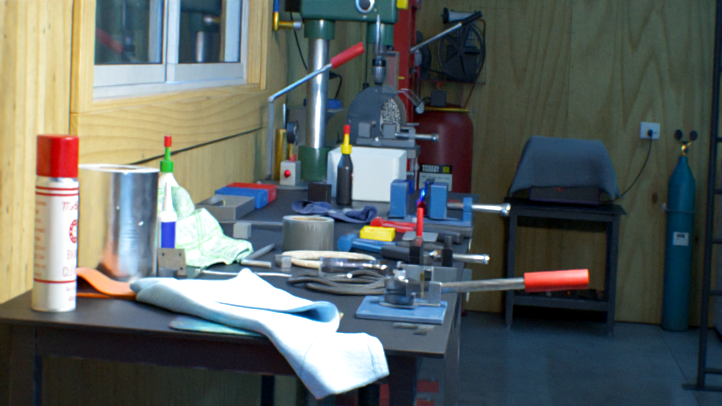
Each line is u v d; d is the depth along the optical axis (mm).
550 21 9635
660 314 9678
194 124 3759
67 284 2317
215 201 3925
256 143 4830
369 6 5027
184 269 2753
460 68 9342
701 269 9640
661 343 9053
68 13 2705
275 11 4968
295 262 2953
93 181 2635
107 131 2936
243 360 2258
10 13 2386
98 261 2639
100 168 2709
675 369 8286
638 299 9685
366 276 2810
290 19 5459
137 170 2684
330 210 3865
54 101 2645
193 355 2264
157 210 2702
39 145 2303
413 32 7324
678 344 9051
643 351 8764
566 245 9705
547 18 9636
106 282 2543
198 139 3816
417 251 2871
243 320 2239
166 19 3815
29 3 2480
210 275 2779
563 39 9634
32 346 2285
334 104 5577
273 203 4117
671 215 9459
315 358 2182
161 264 2746
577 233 9695
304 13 5076
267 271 2872
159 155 3396
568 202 9312
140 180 2648
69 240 2315
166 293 2369
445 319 2466
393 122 6050
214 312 2285
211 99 3962
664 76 9593
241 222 3549
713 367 8401
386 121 6053
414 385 2239
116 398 3171
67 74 2716
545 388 7616
